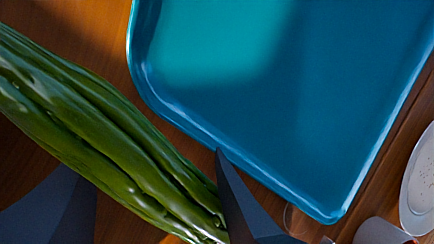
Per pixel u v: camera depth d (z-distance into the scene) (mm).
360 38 303
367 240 403
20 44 83
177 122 232
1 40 82
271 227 120
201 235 147
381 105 355
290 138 307
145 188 108
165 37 217
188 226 137
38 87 82
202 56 235
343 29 289
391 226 401
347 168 368
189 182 124
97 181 101
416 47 344
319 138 327
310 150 327
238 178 132
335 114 325
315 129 319
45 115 84
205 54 235
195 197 129
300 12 261
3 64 81
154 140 106
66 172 105
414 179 448
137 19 197
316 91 301
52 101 82
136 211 118
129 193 106
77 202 104
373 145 365
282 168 317
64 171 105
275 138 298
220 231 151
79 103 85
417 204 480
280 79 276
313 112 309
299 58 278
